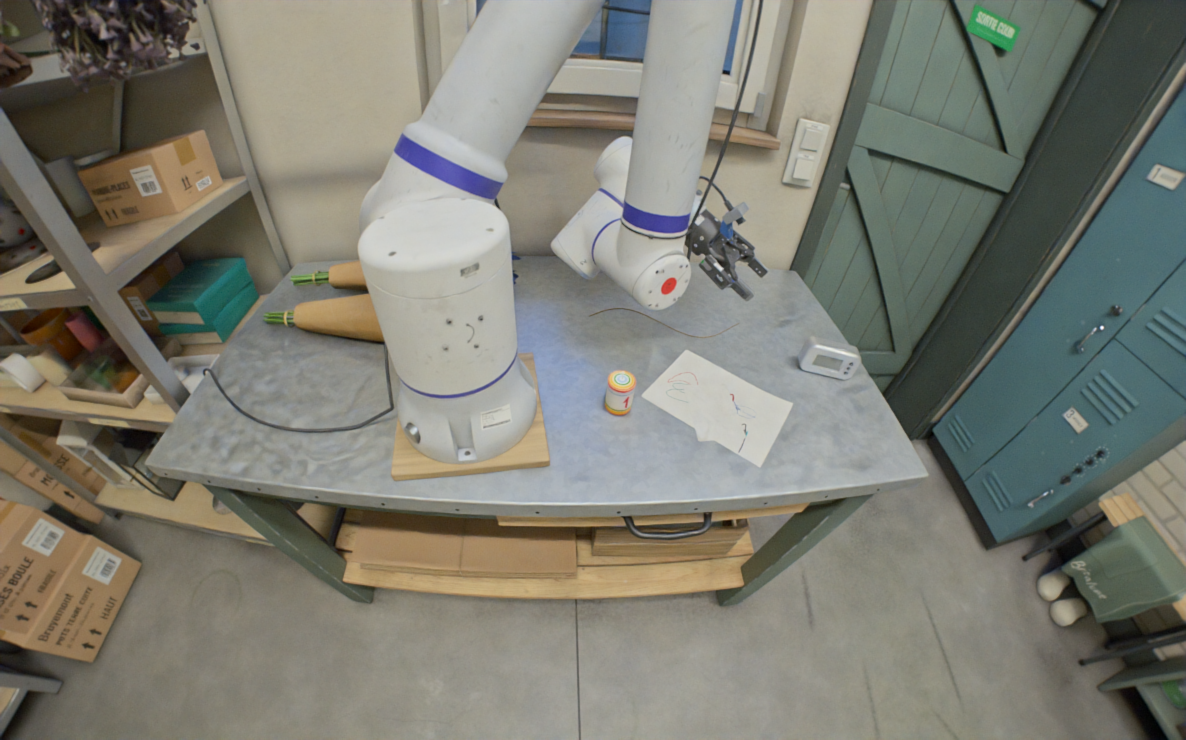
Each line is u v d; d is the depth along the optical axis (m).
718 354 0.715
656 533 0.553
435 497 0.485
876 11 0.545
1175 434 0.663
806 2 0.565
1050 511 0.958
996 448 1.192
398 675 0.919
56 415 0.584
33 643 0.556
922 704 0.837
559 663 0.996
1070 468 0.878
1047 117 0.832
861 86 0.654
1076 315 0.878
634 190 0.516
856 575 1.184
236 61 0.565
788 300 0.868
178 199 0.563
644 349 0.713
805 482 0.525
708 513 0.577
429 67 0.689
